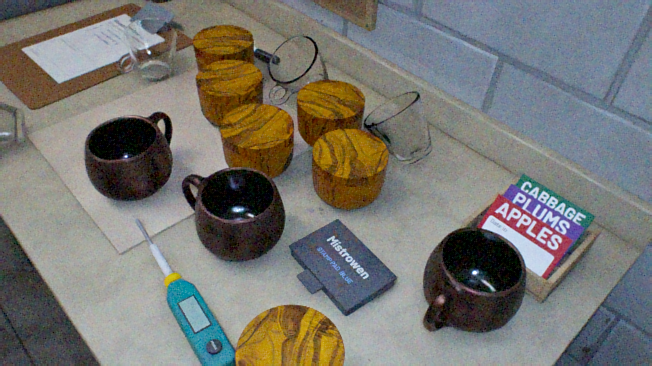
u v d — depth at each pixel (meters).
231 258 0.609
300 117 0.757
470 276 0.626
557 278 0.591
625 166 0.662
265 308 0.594
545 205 0.640
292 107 0.871
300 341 0.488
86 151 0.648
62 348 1.503
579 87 0.658
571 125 0.690
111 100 0.866
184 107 0.854
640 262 0.709
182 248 0.651
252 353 0.478
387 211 0.709
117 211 0.686
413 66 0.848
